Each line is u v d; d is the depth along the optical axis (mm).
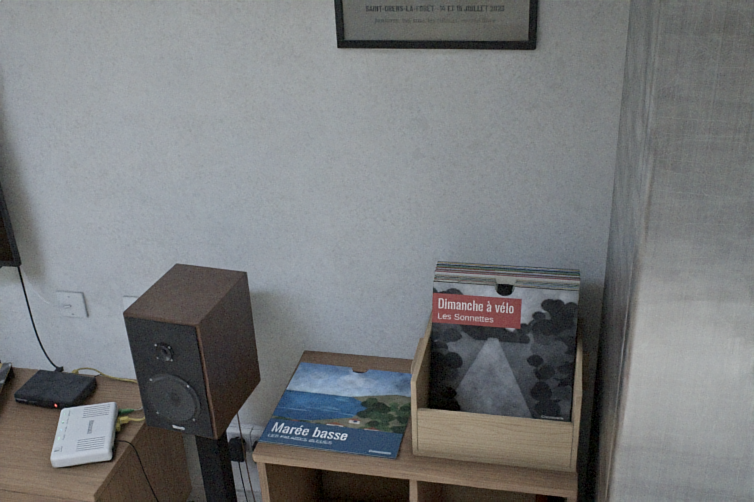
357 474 2427
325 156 2014
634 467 1405
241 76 1965
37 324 2459
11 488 2017
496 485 1805
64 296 2369
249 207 2124
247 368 2105
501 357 1932
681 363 1296
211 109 2021
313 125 1984
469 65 1840
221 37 1931
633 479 1417
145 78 2020
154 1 1925
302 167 2041
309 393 2096
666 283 1240
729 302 1233
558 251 2000
